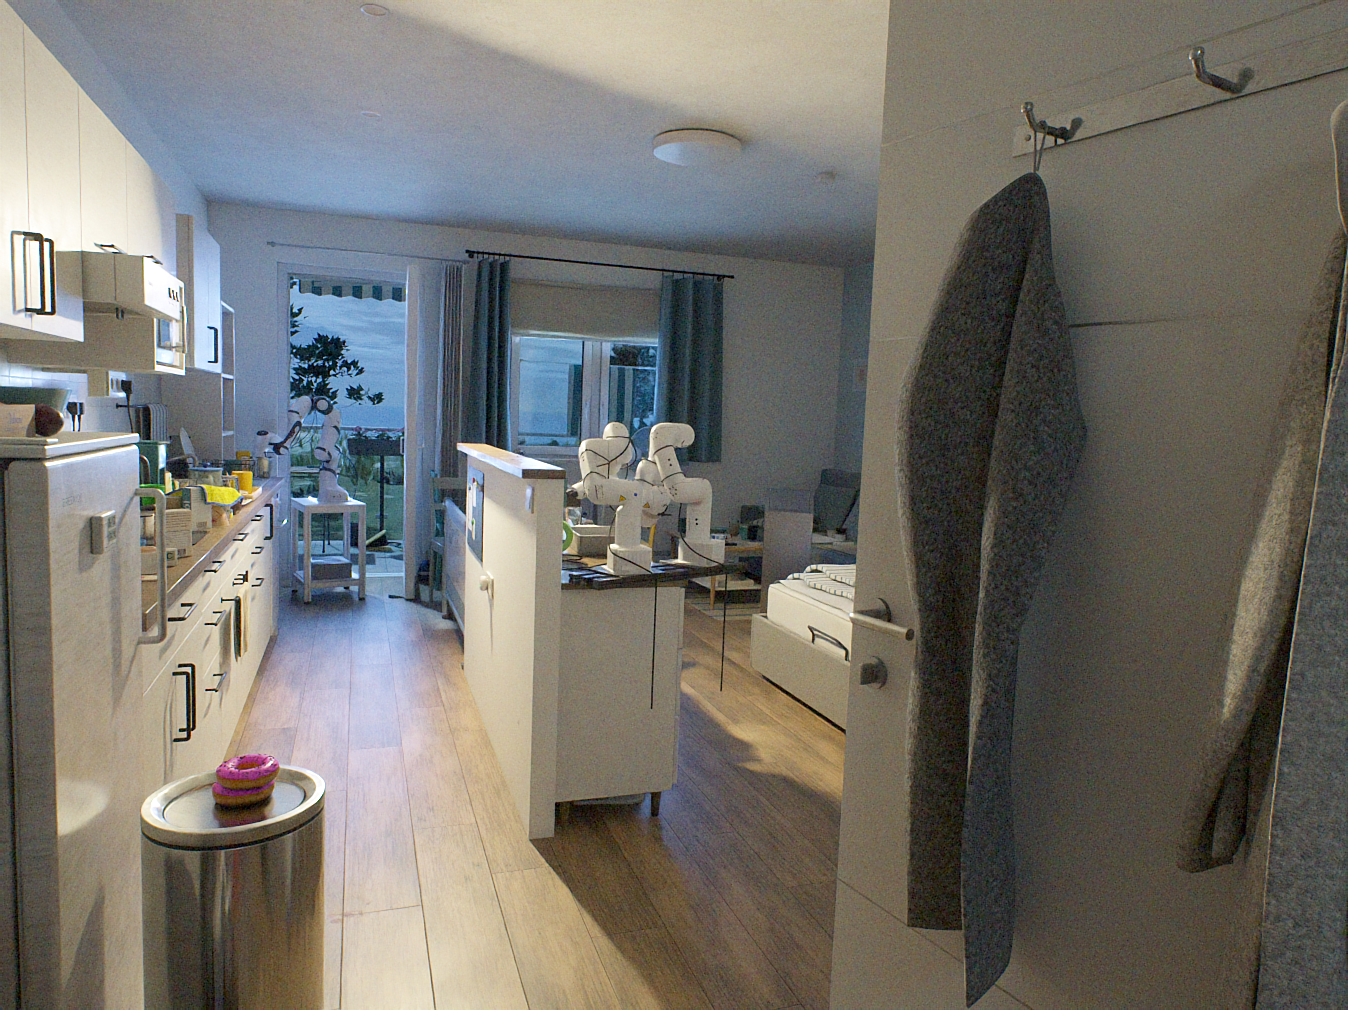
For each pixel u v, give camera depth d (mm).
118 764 1568
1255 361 958
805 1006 2060
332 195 5977
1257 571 824
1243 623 832
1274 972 788
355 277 6734
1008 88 1218
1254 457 960
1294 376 823
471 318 6989
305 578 5929
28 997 1253
